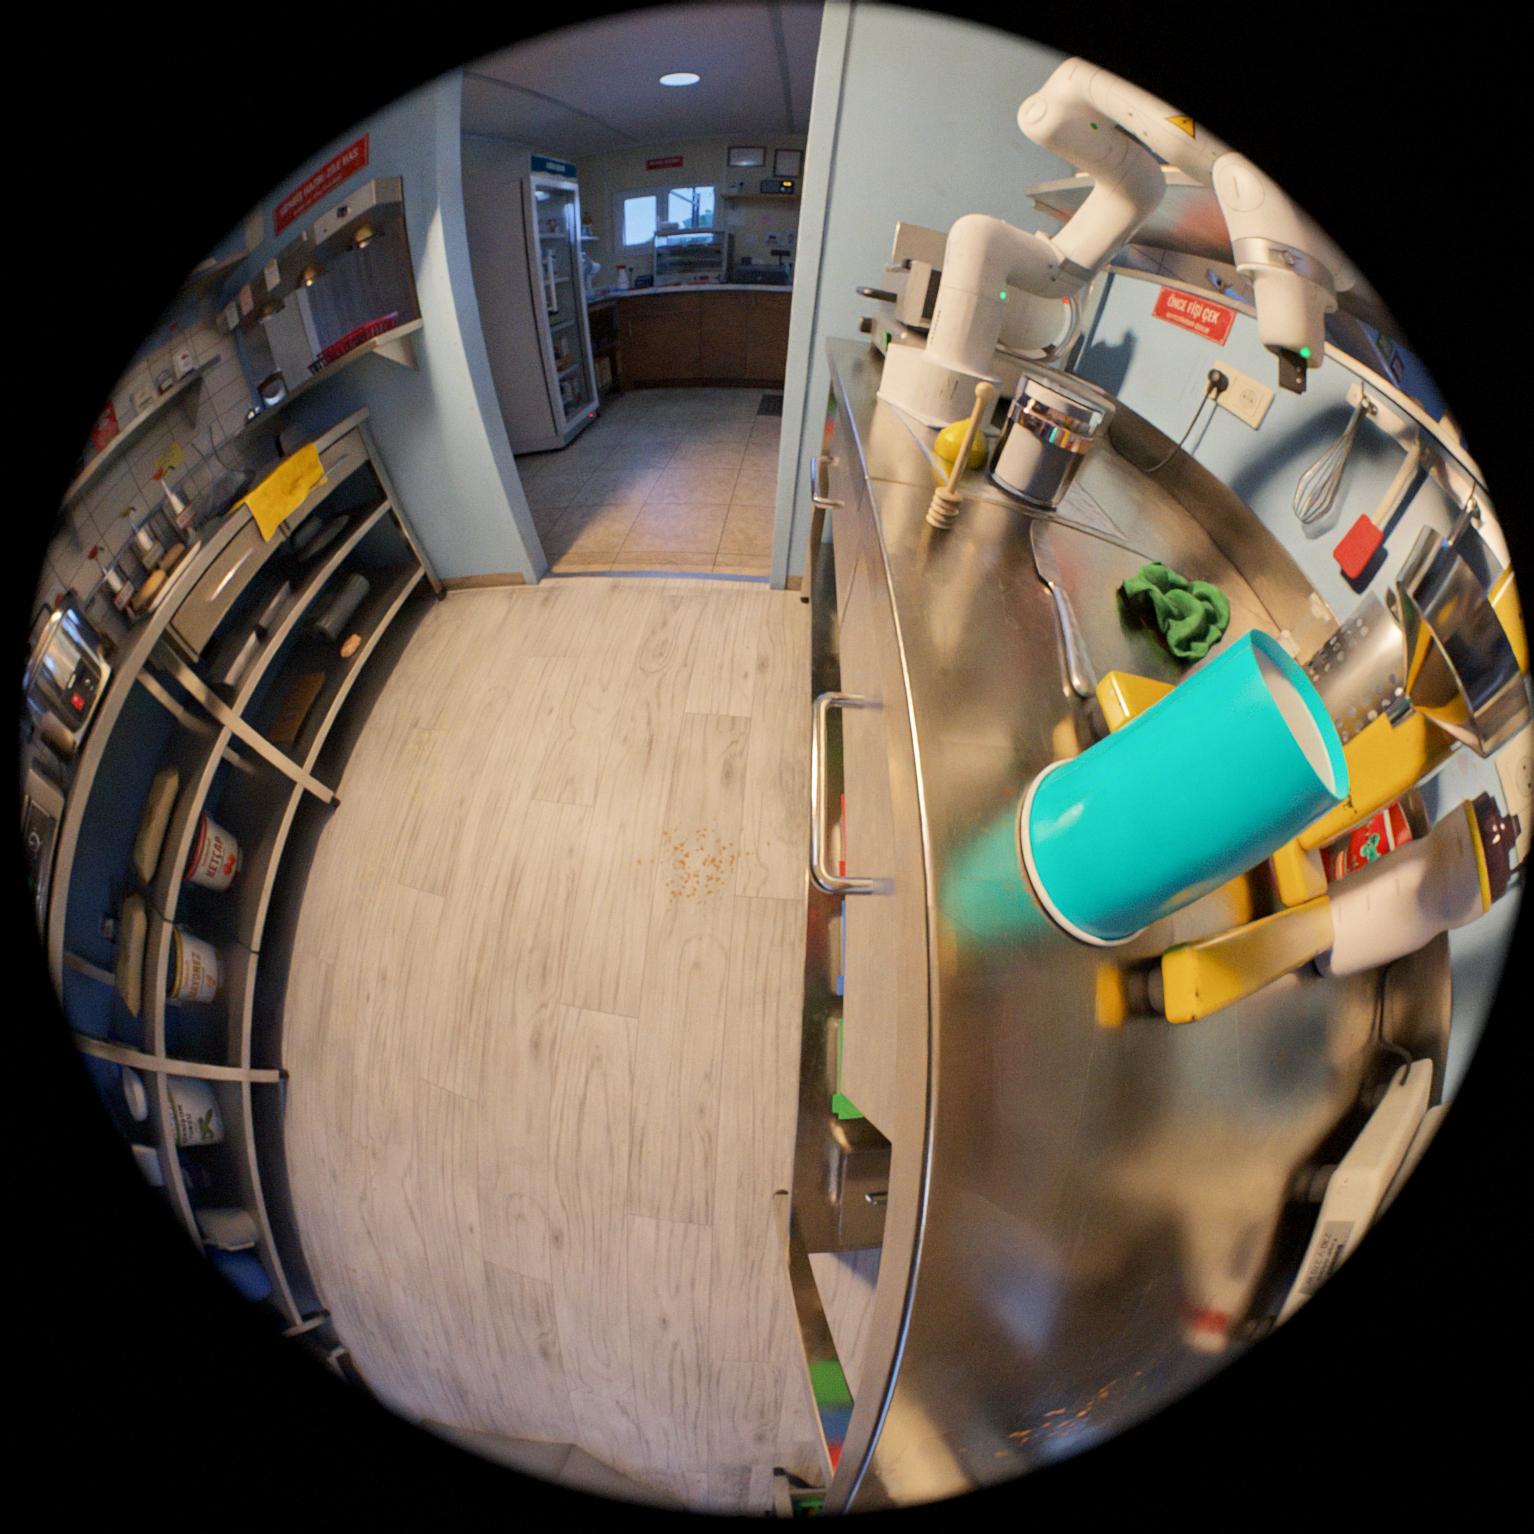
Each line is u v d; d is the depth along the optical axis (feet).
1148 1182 0.281
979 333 1.020
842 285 2.064
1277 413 0.713
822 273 1.987
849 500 1.430
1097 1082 0.378
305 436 2.109
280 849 2.357
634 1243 1.812
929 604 0.763
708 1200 2.082
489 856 3.209
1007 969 0.460
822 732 1.017
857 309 2.235
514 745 3.737
